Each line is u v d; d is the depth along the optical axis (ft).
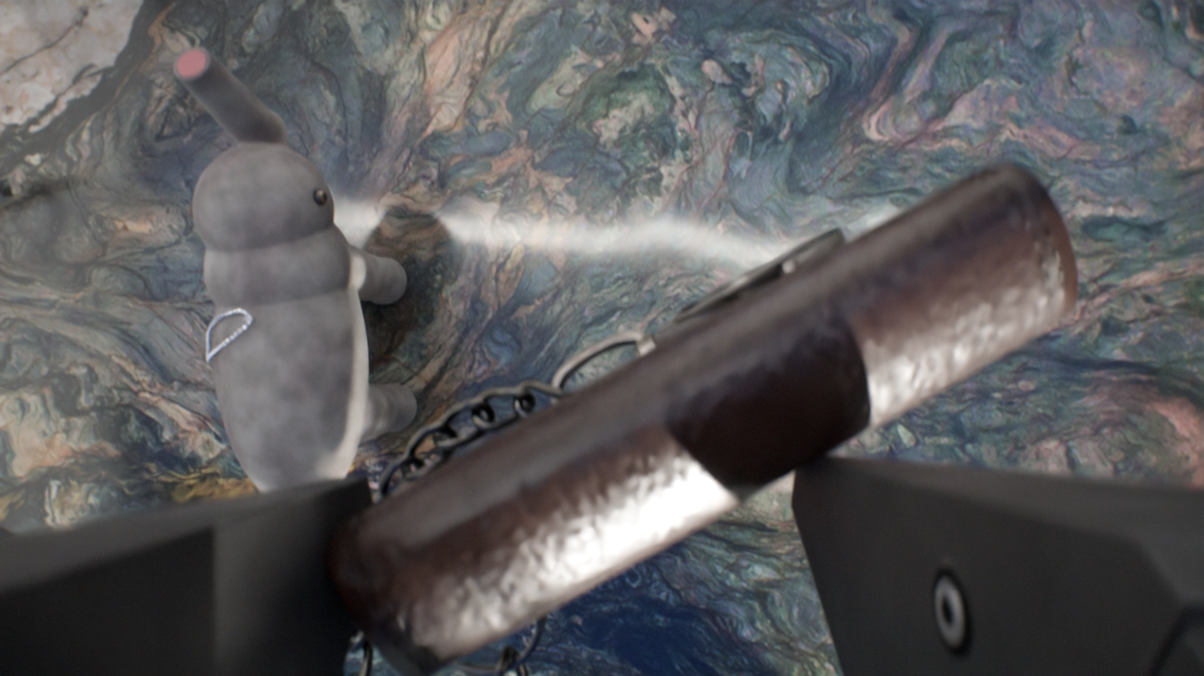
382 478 0.672
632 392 0.382
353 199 1.186
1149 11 1.053
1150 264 1.044
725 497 0.399
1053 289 0.396
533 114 1.155
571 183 1.145
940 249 0.381
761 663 1.092
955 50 1.083
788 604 1.090
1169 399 1.037
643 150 1.133
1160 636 0.169
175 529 0.263
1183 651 0.164
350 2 1.196
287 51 1.207
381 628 0.377
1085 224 1.056
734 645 1.098
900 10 1.094
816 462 0.423
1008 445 1.060
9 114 1.263
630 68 1.139
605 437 0.376
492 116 1.163
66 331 1.240
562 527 0.379
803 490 0.452
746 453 0.387
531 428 0.390
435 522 0.375
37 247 1.250
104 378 1.229
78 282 1.240
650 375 0.384
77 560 0.209
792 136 1.108
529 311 1.148
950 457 1.069
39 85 1.258
